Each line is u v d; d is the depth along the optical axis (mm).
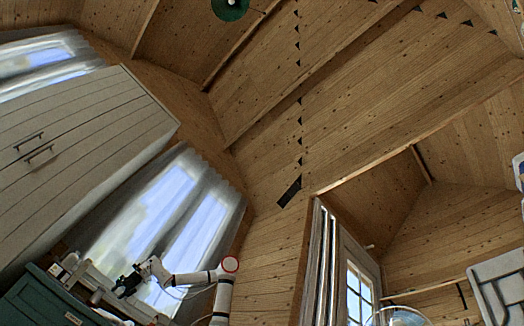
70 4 1508
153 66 2354
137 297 1071
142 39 1983
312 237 1462
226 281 1100
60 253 948
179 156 1866
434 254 1790
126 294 889
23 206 649
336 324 1166
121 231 1254
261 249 1673
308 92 1907
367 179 2157
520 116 1066
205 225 1700
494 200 1594
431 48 1222
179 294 1308
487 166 1605
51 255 907
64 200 795
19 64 1082
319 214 1668
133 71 2076
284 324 943
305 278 1197
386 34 1420
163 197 1553
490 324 935
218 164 2337
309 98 1903
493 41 941
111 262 1092
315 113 1873
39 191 725
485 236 1470
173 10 1908
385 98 1478
